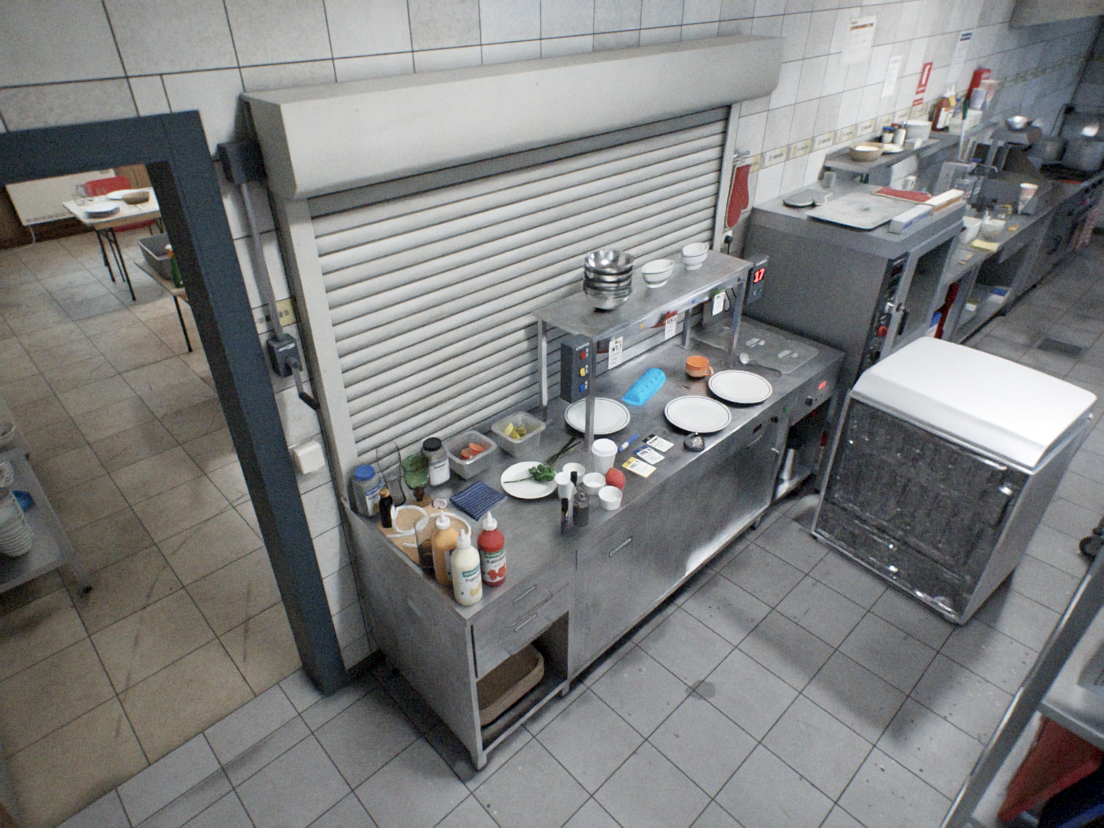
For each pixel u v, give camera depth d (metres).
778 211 3.360
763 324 3.575
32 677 2.871
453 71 2.014
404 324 2.261
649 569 2.754
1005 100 5.666
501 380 2.697
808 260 3.317
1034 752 1.540
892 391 2.925
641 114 2.395
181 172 1.666
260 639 3.016
